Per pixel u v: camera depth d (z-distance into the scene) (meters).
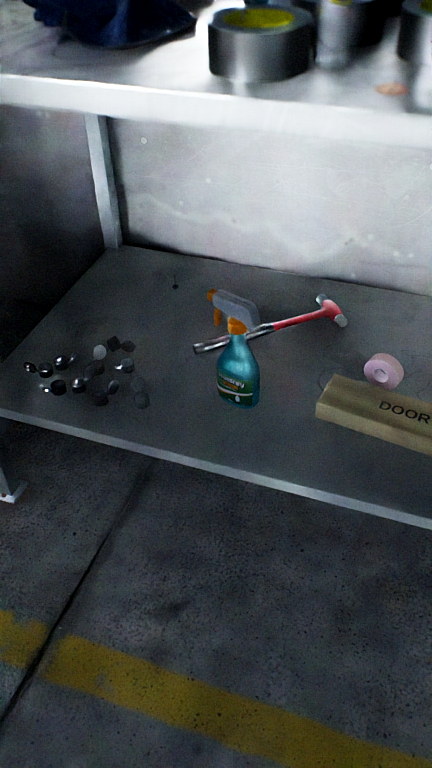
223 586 1.285
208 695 1.134
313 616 1.234
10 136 1.644
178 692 1.139
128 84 0.745
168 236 1.672
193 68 0.779
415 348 1.359
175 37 0.874
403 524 1.379
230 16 0.765
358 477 1.115
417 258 1.476
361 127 0.679
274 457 1.153
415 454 1.149
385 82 0.725
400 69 0.755
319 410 1.206
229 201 1.548
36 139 1.623
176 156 1.521
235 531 1.378
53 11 0.878
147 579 1.302
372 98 0.691
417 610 1.237
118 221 1.653
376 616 1.231
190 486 1.469
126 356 1.367
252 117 0.712
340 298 1.496
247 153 1.456
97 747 1.078
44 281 1.926
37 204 1.752
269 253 1.601
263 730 1.090
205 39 0.864
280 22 0.774
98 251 1.783
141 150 1.542
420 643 1.190
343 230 1.495
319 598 1.261
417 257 1.475
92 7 0.866
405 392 1.264
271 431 1.199
